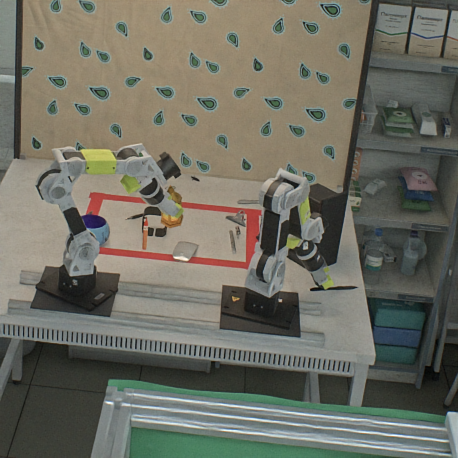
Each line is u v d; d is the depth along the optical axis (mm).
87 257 2627
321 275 2760
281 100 3336
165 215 2809
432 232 3976
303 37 3246
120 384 1145
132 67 3336
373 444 1101
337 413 1115
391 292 3818
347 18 3209
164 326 2625
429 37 3494
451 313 4257
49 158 3492
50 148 3477
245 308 2649
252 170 3444
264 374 3998
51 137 3460
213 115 3378
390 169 4003
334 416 1111
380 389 3961
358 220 3709
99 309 2628
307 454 1157
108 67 3343
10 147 4110
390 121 3593
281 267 2608
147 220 3155
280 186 2522
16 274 2820
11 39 3908
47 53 3342
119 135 3436
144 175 2582
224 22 3249
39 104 3416
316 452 1155
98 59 3335
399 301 3942
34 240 2995
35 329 2612
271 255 2606
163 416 1115
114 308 2648
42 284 2699
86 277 2650
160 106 3381
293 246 2712
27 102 3417
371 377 4013
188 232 3105
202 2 3229
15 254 2916
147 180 2599
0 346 3947
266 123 3373
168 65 3322
